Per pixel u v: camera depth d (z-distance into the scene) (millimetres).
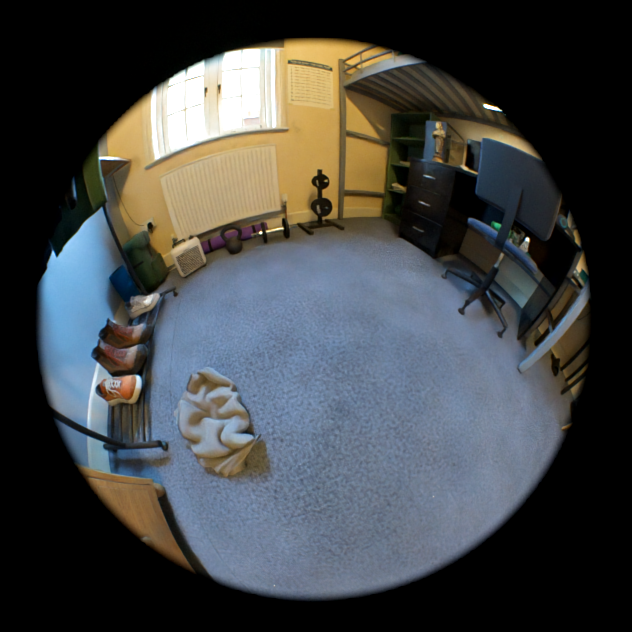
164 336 585
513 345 479
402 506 204
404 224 1125
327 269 870
